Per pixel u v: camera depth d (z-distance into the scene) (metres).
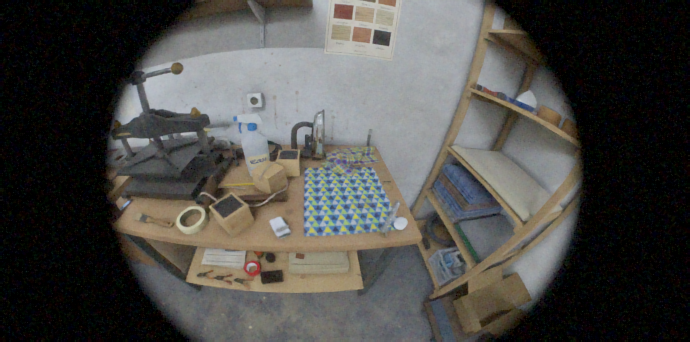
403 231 0.536
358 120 0.901
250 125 0.569
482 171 0.757
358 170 0.777
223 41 0.564
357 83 0.778
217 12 0.454
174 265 0.823
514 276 0.784
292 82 0.740
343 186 0.682
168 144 0.588
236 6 0.431
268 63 0.668
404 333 0.832
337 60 0.701
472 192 0.846
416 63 0.731
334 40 0.641
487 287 0.869
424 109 0.891
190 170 0.595
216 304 0.842
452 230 0.938
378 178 0.743
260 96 0.726
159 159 0.497
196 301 0.815
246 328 0.767
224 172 0.666
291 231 0.501
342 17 0.579
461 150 0.914
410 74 0.766
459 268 1.075
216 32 0.530
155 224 0.421
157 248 0.708
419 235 0.526
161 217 0.449
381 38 0.649
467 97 0.803
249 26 0.548
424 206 1.440
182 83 0.633
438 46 0.676
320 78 0.745
